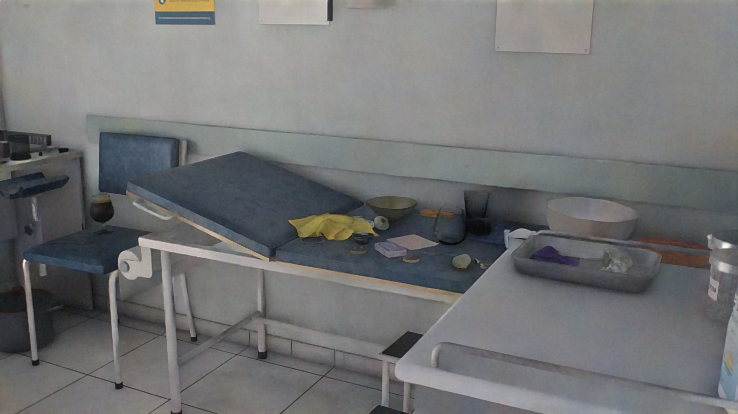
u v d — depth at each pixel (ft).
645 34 6.747
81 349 9.549
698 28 6.538
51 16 10.037
